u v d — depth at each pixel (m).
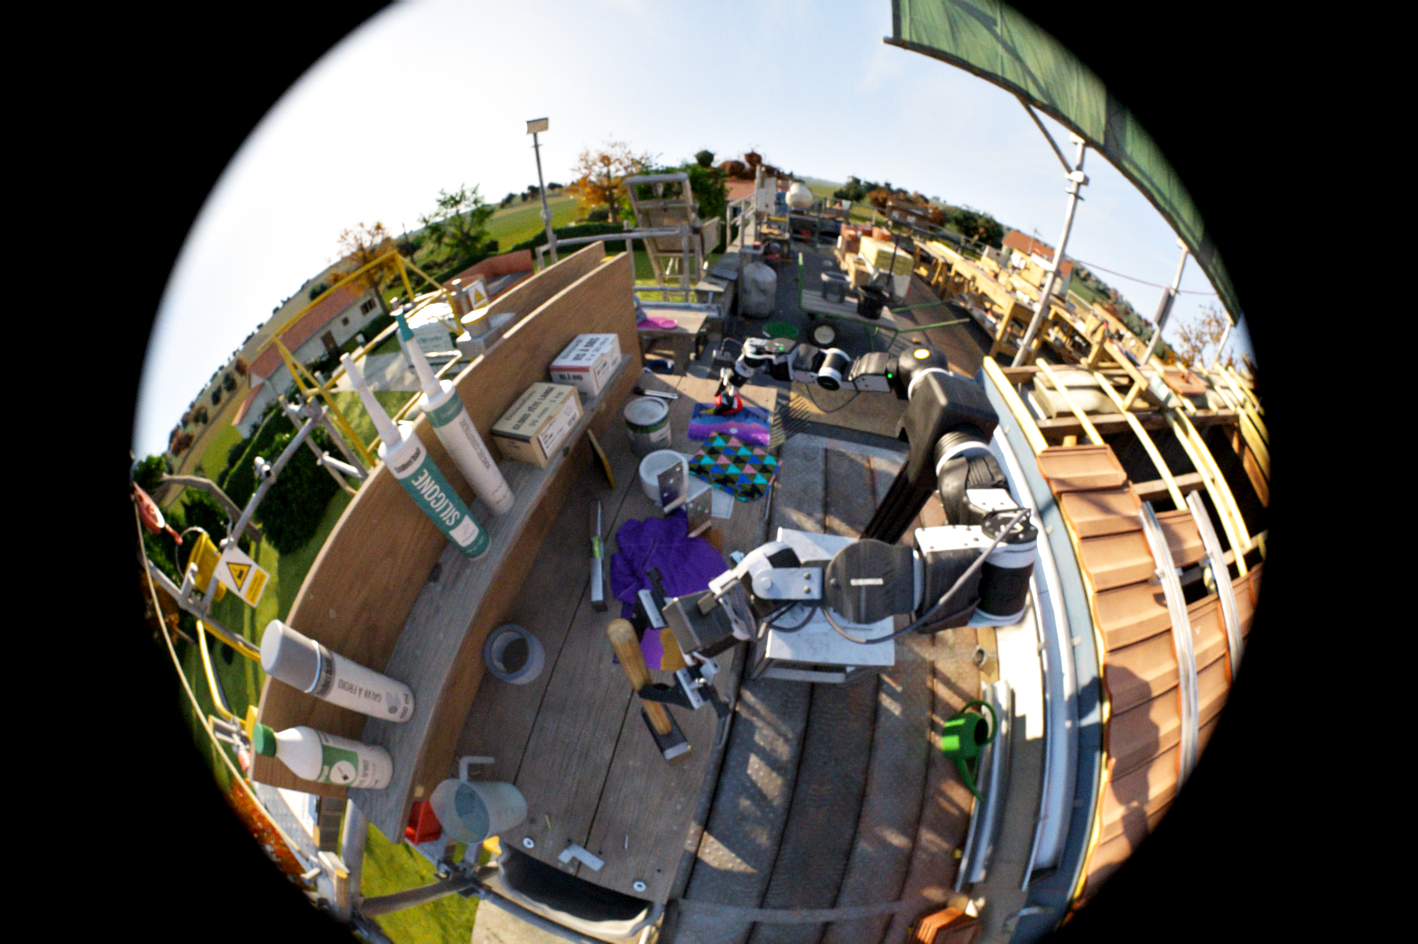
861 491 1.889
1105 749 0.256
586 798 0.404
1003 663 1.137
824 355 0.768
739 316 3.291
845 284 2.670
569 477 0.807
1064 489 0.768
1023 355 1.350
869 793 0.909
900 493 0.626
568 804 0.393
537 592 0.656
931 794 0.841
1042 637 0.631
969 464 0.388
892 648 0.895
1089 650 0.502
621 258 0.803
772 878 0.709
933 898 0.462
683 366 2.653
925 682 1.185
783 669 1.178
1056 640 0.652
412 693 0.289
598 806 0.397
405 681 0.300
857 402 2.412
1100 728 0.325
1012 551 0.198
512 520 0.470
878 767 0.978
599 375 0.647
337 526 0.255
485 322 0.517
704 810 0.929
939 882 0.517
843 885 0.637
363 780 0.162
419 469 0.298
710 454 0.873
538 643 0.567
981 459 0.375
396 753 0.233
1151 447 0.603
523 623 0.610
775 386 2.537
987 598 0.219
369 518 0.298
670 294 3.686
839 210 6.429
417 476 0.298
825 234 7.420
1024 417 1.062
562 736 0.475
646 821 0.384
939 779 0.878
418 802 0.500
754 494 0.798
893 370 0.609
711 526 0.759
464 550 0.402
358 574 0.279
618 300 0.855
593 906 0.455
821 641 0.933
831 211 6.512
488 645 0.533
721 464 0.851
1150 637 0.324
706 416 0.992
